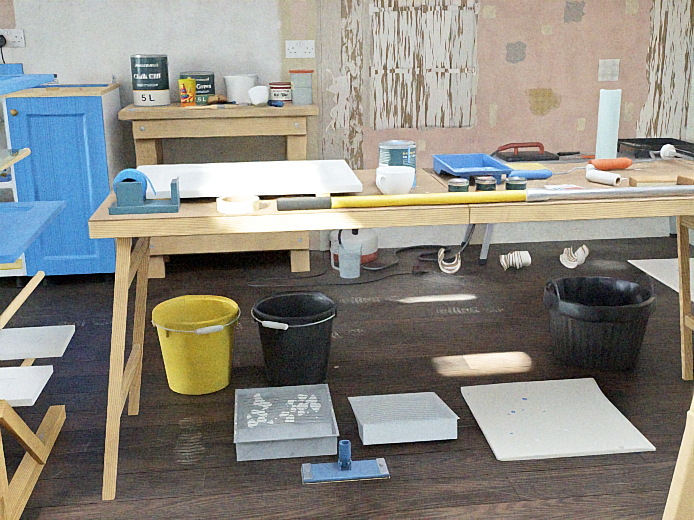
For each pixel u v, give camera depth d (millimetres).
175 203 1915
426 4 4110
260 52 4077
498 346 3045
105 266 3725
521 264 3944
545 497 2071
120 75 4028
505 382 2738
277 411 2456
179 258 4253
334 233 4170
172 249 3856
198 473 2200
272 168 2318
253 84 3932
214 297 2825
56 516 2013
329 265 4100
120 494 2105
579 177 2301
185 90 3790
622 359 2808
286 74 4121
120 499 2083
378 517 1994
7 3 3879
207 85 3890
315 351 2677
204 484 2147
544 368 2846
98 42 3974
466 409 2549
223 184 2057
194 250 3870
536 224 4477
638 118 4403
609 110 2422
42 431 2347
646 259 4144
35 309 3502
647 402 2583
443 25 4148
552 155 4093
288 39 4076
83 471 2216
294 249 3966
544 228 4489
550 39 4232
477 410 2522
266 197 2078
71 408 2585
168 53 4027
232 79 3894
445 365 2880
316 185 2031
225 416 2521
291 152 3838
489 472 2189
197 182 2136
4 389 1976
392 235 4396
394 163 2118
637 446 2295
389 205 1949
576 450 2276
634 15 4250
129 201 1900
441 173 2358
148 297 3642
